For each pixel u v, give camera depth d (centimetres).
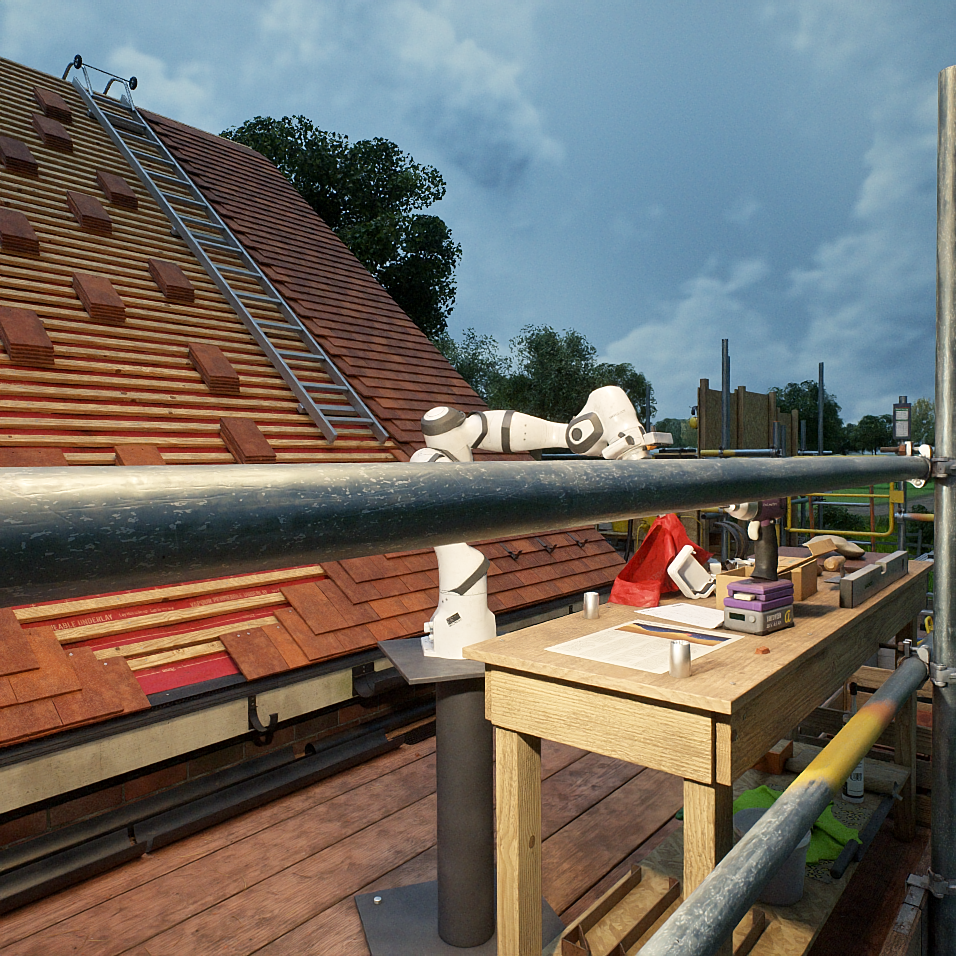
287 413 395.8
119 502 26.8
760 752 108.6
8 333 309.0
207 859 209.3
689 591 163.0
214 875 201.2
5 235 362.7
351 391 424.3
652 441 166.4
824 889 154.2
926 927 157.7
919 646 170.1
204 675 246.5
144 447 301.2
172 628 256.1
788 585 135.8
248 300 462.6
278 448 368.1
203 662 250.7
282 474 33.0
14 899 183.1
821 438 794.0
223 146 644.6
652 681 104.0
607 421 174.2
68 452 290.2
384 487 36.8
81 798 232.7
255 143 3553.3
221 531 29.7
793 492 88.8
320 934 175.7
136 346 362.6
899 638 215.5
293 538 32.5
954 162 152.5
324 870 203.2
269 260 514.9
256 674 252.3
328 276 550.0
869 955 166.8
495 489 43.4
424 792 250.3
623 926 142.6
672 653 106.2
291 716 265.9
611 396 174.6
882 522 4177.3
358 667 289.3
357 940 173.4
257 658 258.3
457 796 167.8
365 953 168.8
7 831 216.9
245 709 251.4
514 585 376.3
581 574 423.9
